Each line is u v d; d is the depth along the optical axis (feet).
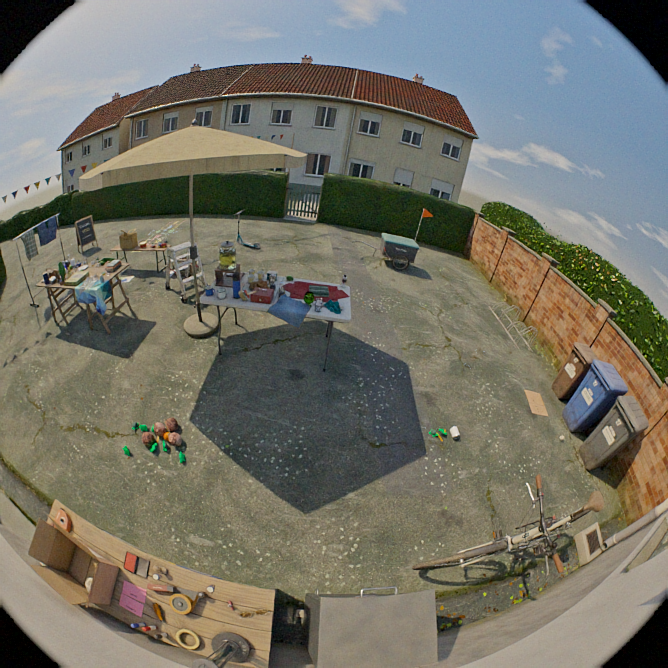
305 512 5.854
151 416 7.017
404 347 11.765
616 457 6.460
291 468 6.794
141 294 11.994
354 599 2.154
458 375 10.817
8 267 12.913
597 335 9.398
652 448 4.391
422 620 1.862
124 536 3.973
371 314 13.453
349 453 7.435
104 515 4.146
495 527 5.595
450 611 3.685
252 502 5.812
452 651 1.826
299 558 4.853
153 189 22.560
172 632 1.530
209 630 1.774
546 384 11.218
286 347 10.611
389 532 5.615
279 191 23.774
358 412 8.673
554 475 6.916
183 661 1.067
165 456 6.165
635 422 4.822
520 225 18.547
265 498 5.972
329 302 8.790
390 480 6.863
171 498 5.290
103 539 2.263
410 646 1.545
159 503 5.066
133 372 8.130
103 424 6.207
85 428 5.830
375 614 1.979
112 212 23.506
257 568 4.462
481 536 5.412
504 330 14.823
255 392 8.649
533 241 16.889
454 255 25.573
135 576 2.043
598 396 7.175
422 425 8.548
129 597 1.701
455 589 4.199
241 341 10.465
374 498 6.384
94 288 7.697
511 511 5.971
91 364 7.816
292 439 7.529
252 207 24.826
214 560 4.360
